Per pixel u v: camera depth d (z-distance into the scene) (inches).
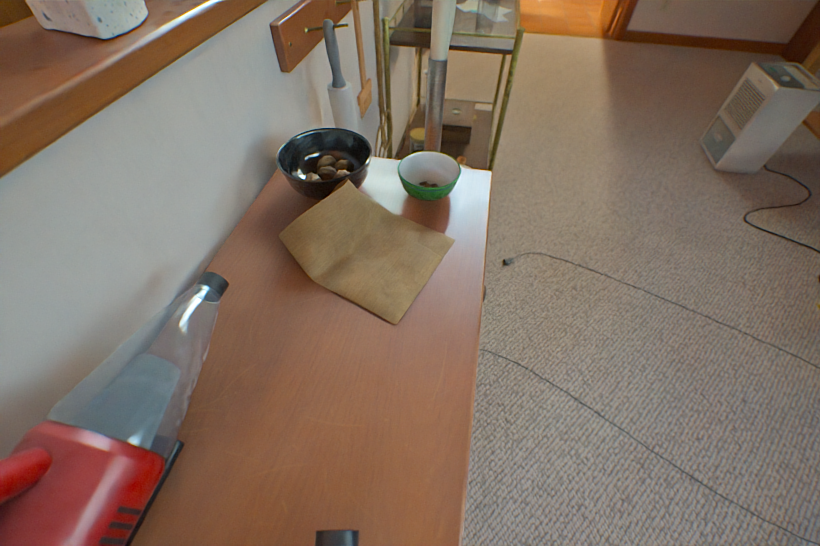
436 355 16.98
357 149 24.80
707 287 57.50
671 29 121.61
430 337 17.59
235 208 23.35
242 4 19.59
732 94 74.91
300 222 19.40
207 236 21.12
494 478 40.42
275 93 25.80
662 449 42.28
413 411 15.34
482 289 19.49
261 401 15.59
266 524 12.79
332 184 21.28
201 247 20.76
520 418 44.60
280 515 12.96
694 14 117.30
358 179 22.30
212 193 20.96
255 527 12.73
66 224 13.30
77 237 13.77
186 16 16.20
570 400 46.01
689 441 42.82
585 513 38.28
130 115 15.13
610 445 42.59
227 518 12.89
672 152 82.03
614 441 42.87
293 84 28.09
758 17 114.39
